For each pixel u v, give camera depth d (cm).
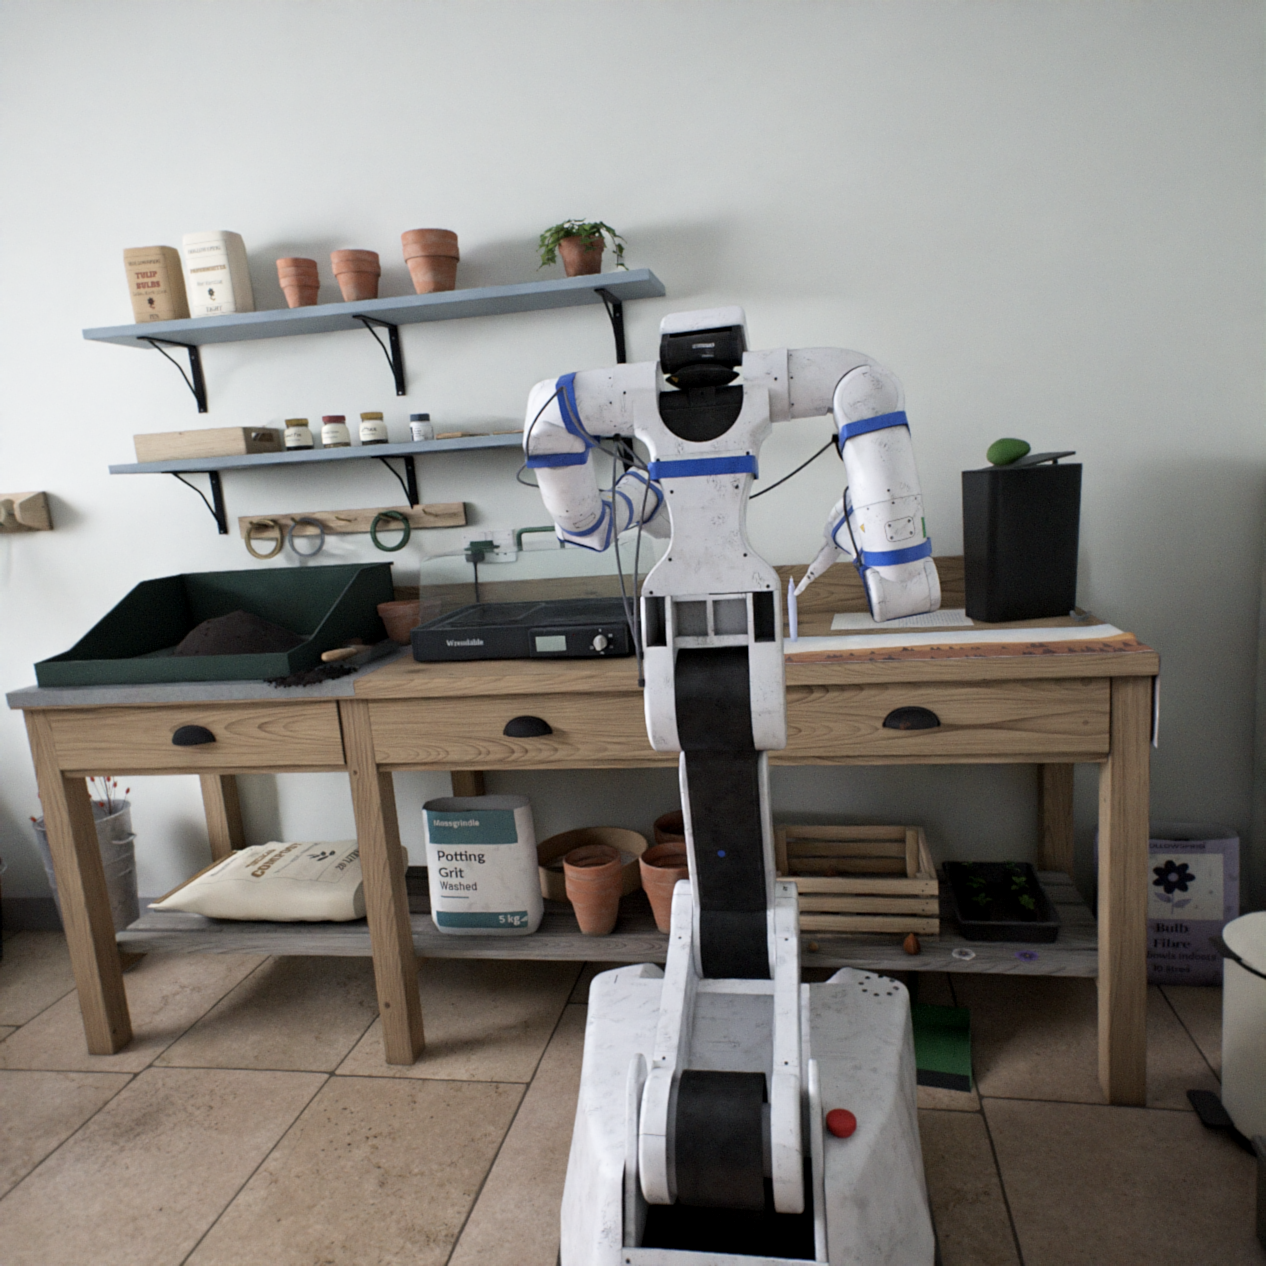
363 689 190.0
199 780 264.1
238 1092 205.0
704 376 132.3
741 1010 147.0
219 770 203.7
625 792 250.8
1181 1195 159.8
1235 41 195.1
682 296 223.4
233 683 196.4
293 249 238.1
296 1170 180.3
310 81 229.3
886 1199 124.2
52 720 207.2
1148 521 214.9
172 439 232.9
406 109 226.5
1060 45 200.3
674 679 134.2
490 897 211.0
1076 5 198.5
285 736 197.8
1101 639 175.3
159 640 244.6
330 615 213.3
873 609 132.5
